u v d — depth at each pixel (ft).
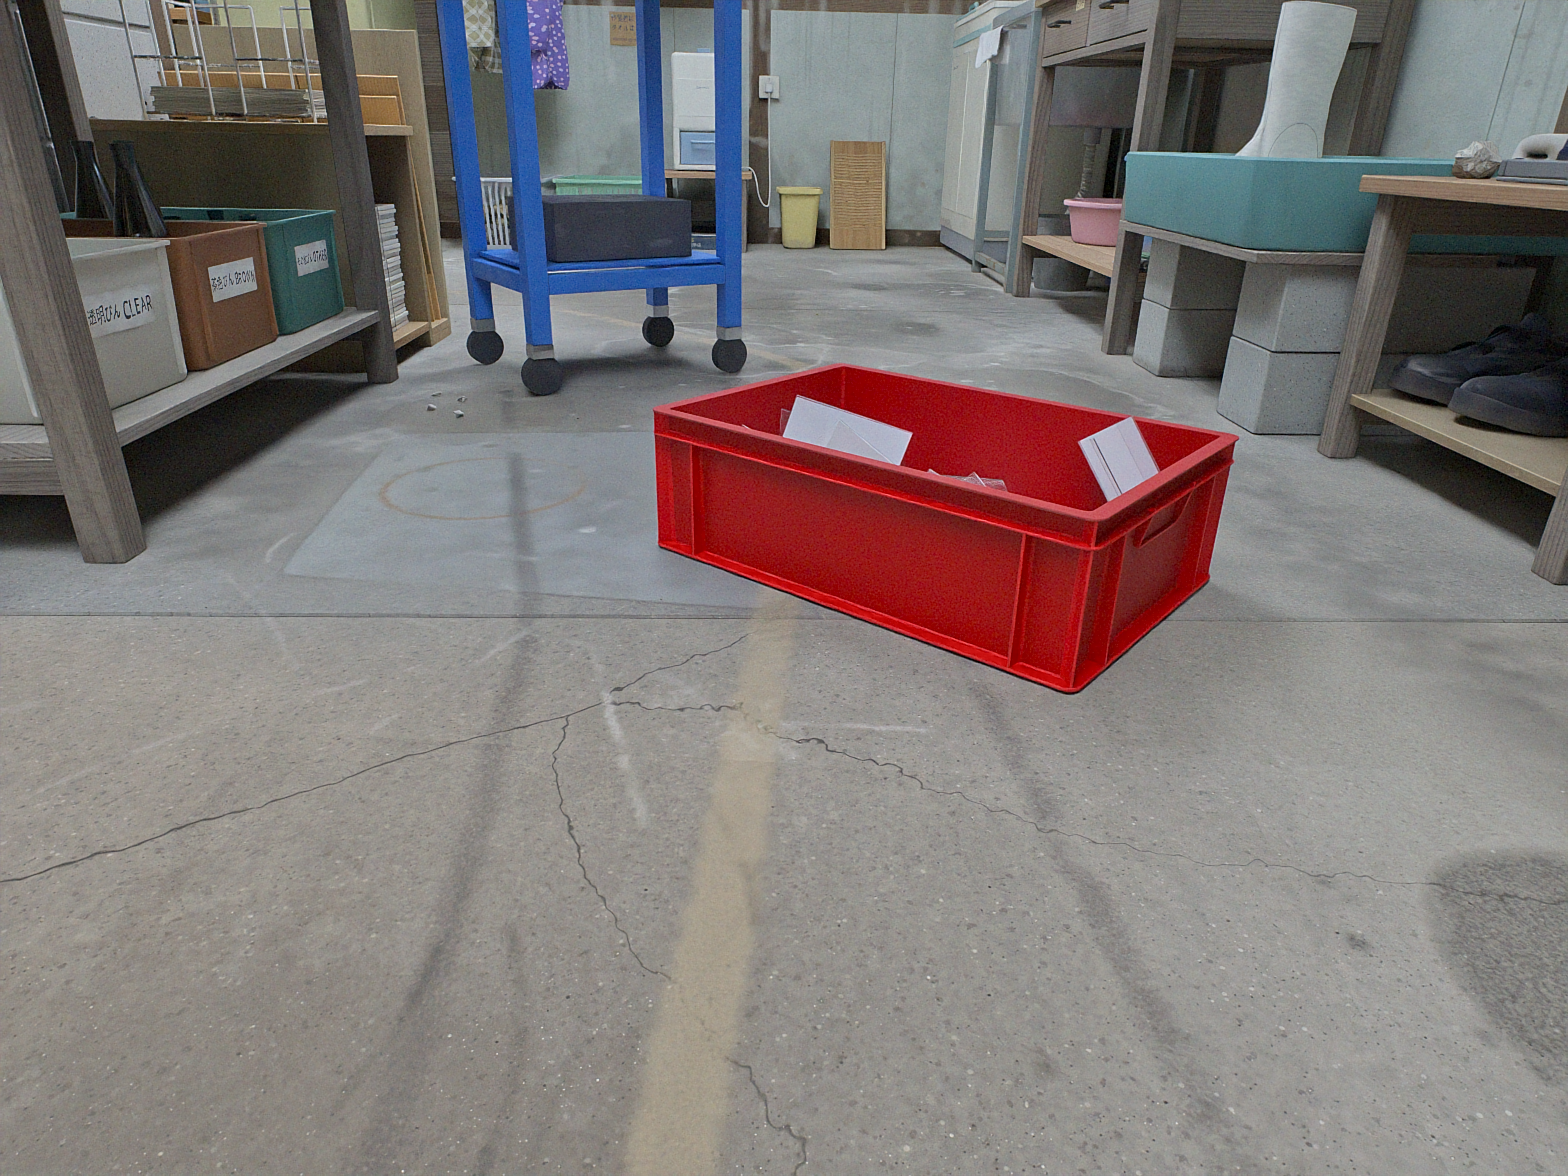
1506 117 5.845
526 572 3.573
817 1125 1.597
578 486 4.451
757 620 3.254
